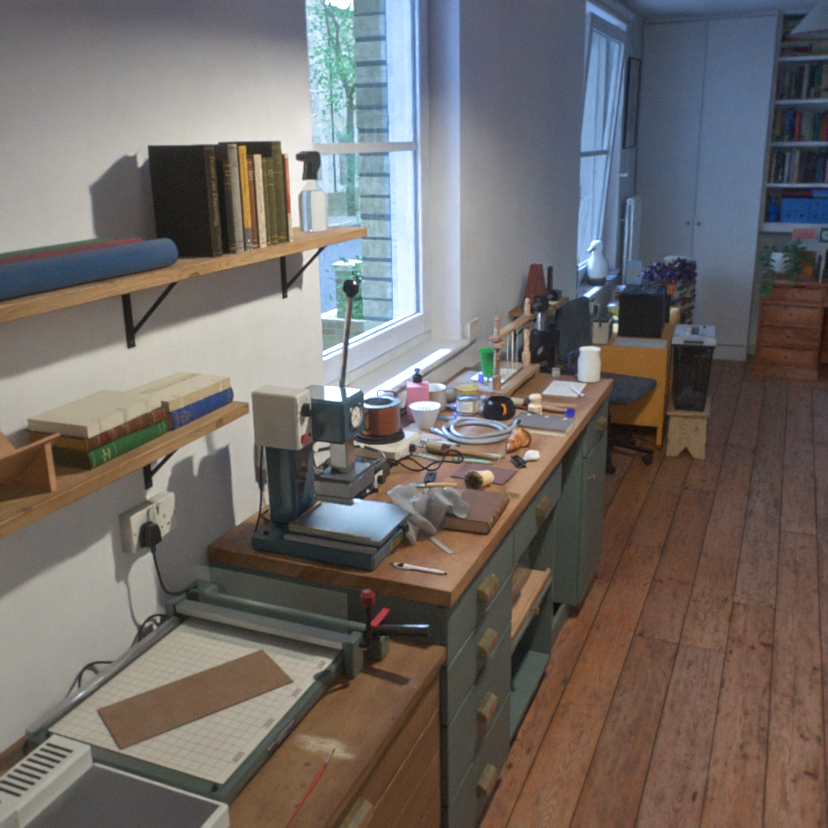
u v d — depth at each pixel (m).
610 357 5.394
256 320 2.285
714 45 6.854
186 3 1.910
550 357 4.190
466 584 2.015
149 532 1.879
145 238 1.862
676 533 4.254
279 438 2.011
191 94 1.956
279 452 2.112
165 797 1.425
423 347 3.643
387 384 3.101
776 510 4.491
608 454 5.058
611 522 4.388
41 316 1.621
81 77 1.655
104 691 1.716
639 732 2.841
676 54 7.000
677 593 3.697
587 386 3.471
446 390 3.279
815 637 3.355
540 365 4.003
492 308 4.127
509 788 2.607
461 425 3.016
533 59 4.349
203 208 1.775
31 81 1.549
